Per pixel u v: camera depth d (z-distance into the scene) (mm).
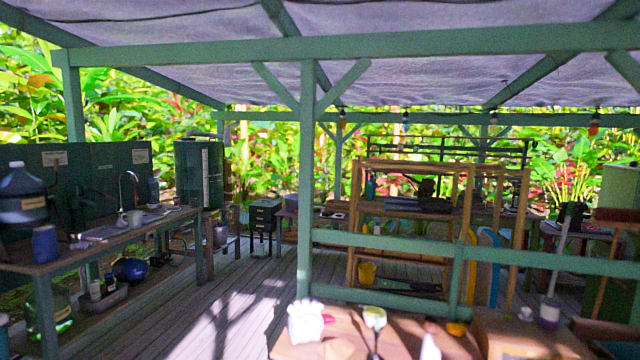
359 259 3641
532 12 1604
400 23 1748
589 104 3266
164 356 2176
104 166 2616
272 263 3754
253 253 3957
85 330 1999
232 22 1964
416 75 2574
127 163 2845
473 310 1806
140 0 1712
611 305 1886
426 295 2138
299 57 1893
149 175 3117
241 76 3021
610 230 3094
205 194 3271
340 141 4092
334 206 3901
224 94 3965
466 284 1986
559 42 1551
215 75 3029
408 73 2554
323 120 4116
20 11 2035
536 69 2368
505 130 3603
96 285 2200
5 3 1955
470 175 1824
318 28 1998
